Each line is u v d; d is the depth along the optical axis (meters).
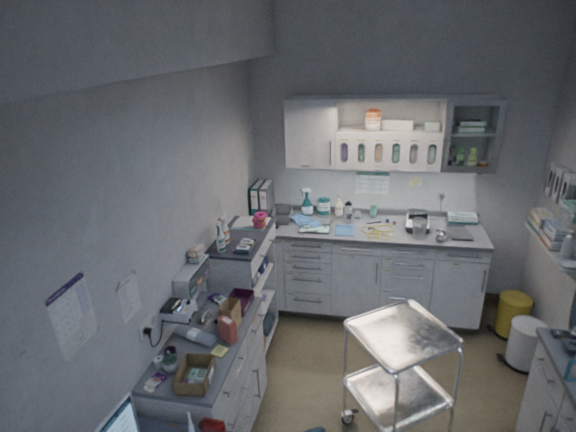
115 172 1.851
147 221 2.133
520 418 2.562
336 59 3.457
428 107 3.446
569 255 2.791
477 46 3.209
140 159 2.043
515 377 3.153
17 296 1.366
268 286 3.657
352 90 3.527
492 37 3.165
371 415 2.346
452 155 3.428
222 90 3.060
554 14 3.027
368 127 3.345
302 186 3.964
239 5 2.577
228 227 3.247
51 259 1.505
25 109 1.362
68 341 1.608
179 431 1.956
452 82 3.345
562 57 3.122
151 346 2.232
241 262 2.797
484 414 2.857
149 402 2.052
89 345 1.733
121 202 1.906
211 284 2.923
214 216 3.026
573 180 2.811
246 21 2.724
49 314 1.505
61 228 1.546
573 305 2.642
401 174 3.723
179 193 2.468
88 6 1.261
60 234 1.543
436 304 3.517
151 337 2.228
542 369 2.202
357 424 2.820
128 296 1.994
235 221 3.348
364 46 3.374
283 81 3.616
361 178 3.812
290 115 3.388
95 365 1.777
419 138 3.251
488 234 3.775
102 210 1.775
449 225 3.581
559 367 2.046
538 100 3.268
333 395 3.057
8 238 1.322
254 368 2.704
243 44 2.688
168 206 2.343
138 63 1.537
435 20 3.199
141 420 2.020
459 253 3.296
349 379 2.605
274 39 3.450
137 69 1.533
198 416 2.017
